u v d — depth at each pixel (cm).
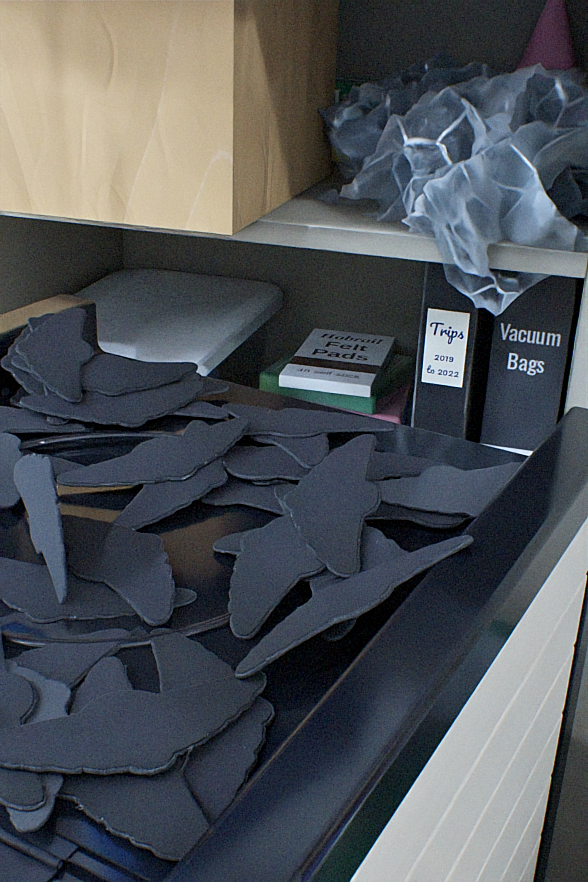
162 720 34.2
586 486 46.8
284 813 27.5
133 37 68.8
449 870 41.0
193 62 68.3
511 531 41.8
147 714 34.5
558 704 55.5
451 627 35.5
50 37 70.5
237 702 35.5
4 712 34.4
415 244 74.4
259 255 117.2
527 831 56.4
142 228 80.4
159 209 73.1
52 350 60.2
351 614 37.5
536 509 43.6
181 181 71.8
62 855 30.0
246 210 74.2
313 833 26.9
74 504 49.7
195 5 66.8
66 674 37.1
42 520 44.9
